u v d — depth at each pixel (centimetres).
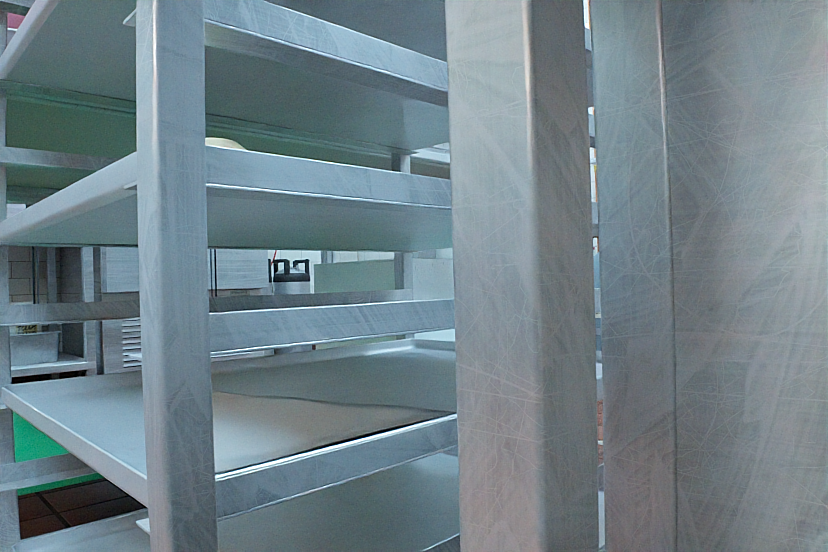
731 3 23.2
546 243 18.4
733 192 23.4
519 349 18.6
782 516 22.3
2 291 62.5
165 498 26.2
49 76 60.5
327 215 46.4
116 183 33.2
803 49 21.5
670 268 25.4
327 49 35.9
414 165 150.4
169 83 26.5
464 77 20.0
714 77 23.8
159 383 26.2
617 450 27.2
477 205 19.7
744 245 23.2
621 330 27.0
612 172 27.1
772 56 22.2
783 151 22.1
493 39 19.1
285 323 33.5
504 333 19.0
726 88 23.5
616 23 26.8
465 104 20.0
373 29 52.8
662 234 25.5
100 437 45.9
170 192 26.5
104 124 102.9
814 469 21.5
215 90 67.8
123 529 69.5
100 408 57.2
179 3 26.9
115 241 64.5
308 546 64.9
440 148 124.4
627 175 26.6
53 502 132.2
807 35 21.3
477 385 19.8
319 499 79.3
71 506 129.8
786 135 22.0
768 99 22.4
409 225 56.7
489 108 19.2
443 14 50.1
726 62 23.5
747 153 23.0
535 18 18.3
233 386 68.7
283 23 33.7
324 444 41.8
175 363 26.5
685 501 25.0
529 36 18.2
